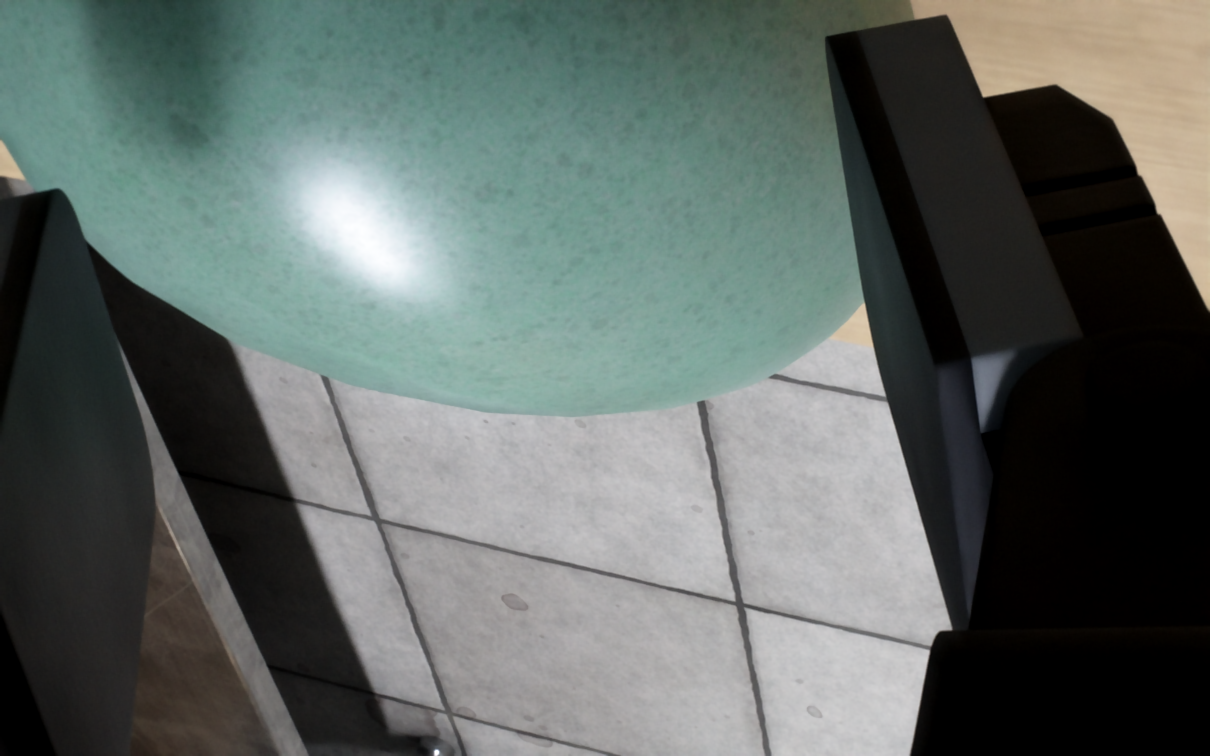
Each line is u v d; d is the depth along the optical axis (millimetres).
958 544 124
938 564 139
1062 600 102
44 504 134
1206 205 224
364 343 175
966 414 120
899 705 2092
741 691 2162
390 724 2443
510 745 2390
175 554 1857
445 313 172
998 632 94
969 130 135
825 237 182
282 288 171
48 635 129
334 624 2321
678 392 189
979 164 132
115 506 149
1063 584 102
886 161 134
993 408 120
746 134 171
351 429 2047
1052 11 213
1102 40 213
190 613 1924
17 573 126
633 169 167
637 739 2293
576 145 164
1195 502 105
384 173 162
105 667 140
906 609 1975
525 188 165
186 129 162
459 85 159
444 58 159
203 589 1893
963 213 129
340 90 159
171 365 2066
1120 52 214
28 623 126
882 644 2027
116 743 139
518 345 176
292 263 168
